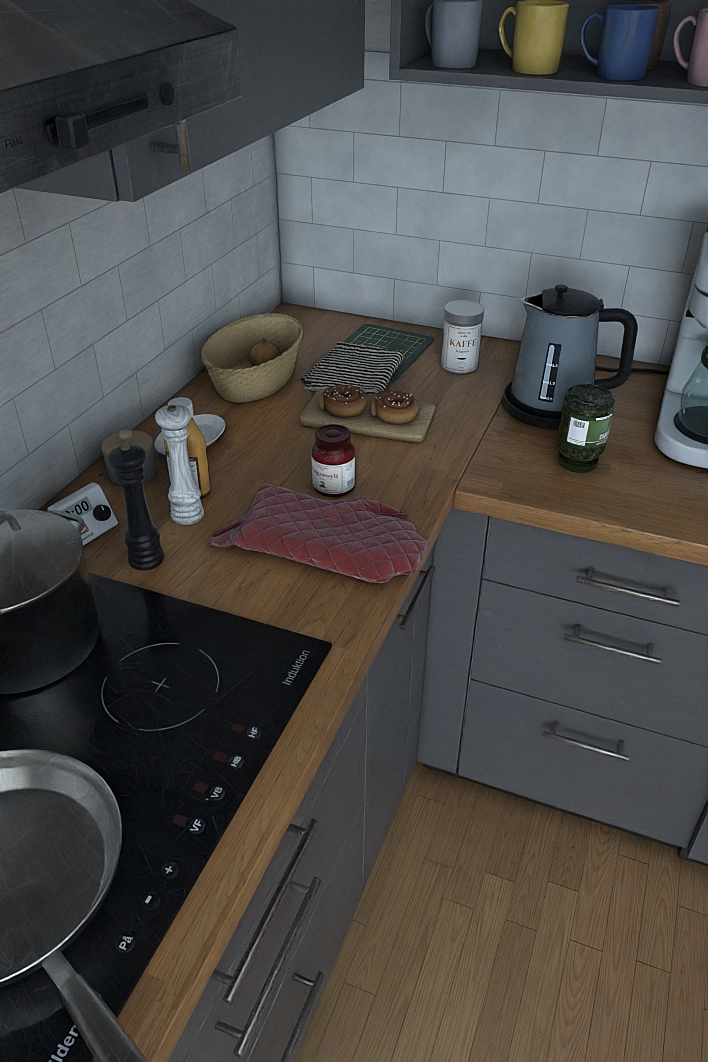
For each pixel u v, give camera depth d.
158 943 0.809
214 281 1.727
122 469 1.144
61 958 0.759
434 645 1.706
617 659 1.549
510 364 1.793
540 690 1.667
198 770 0.965
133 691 1.059
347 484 1.392
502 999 1.628
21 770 0.936
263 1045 1.227
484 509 1.421
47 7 0.583
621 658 1.544
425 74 1.394
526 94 1.594
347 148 1.779
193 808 0.926
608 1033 1.581
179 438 1.256
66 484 1.424
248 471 1.464
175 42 0.650
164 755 0.982
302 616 1.176
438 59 1.399
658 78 1.339
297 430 1.574
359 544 1.244
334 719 1.037
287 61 1.100
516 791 1.873
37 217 1.220
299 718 1.033
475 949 1.705
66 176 0.877
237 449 1.521
